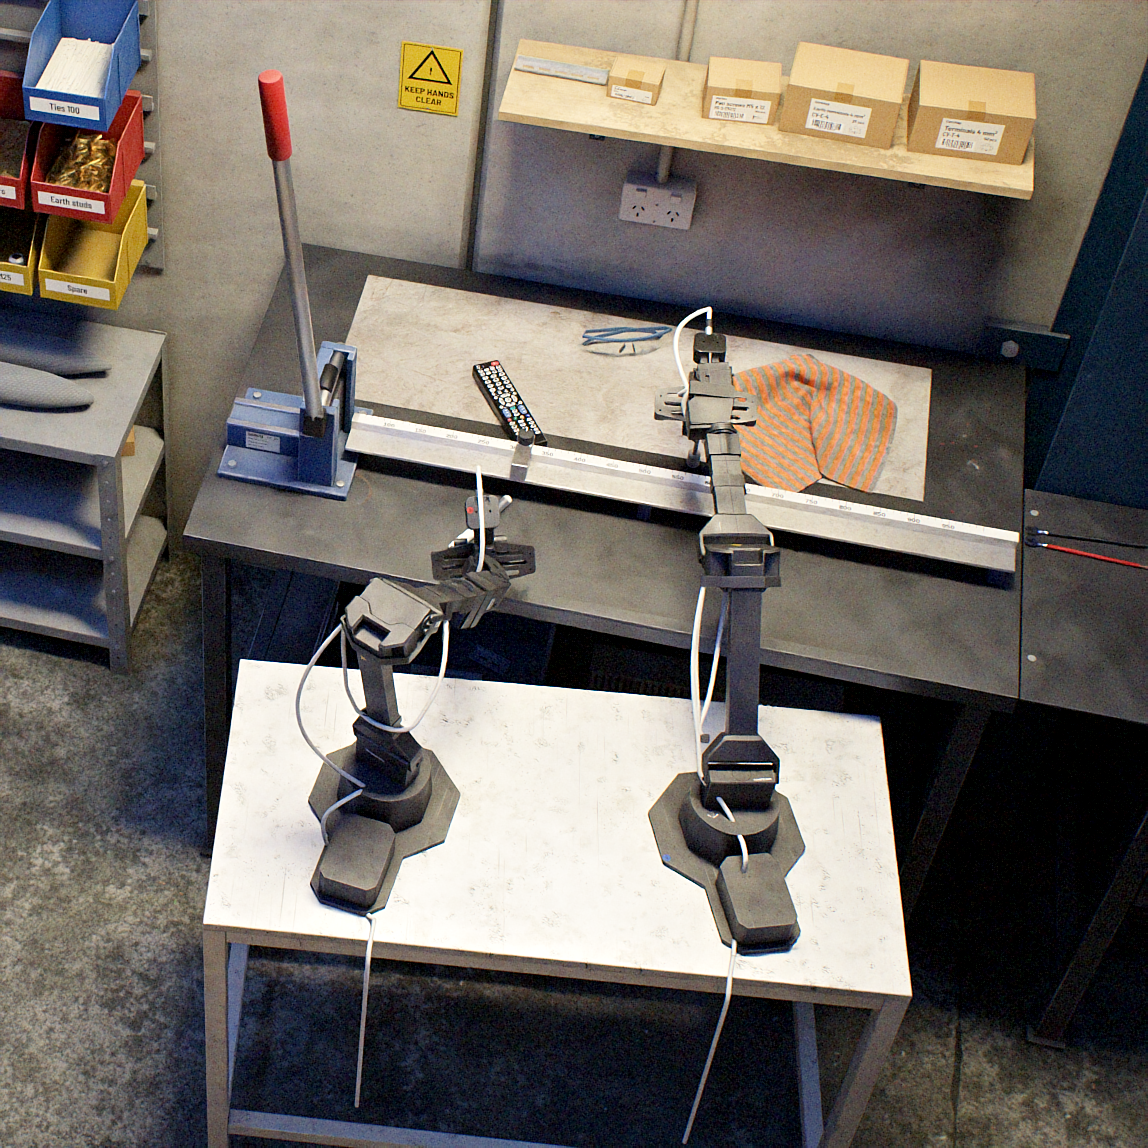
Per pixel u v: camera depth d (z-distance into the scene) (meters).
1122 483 3.362
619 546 3.351
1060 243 3.447
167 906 3.973
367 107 3.637
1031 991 3.811
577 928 3.020
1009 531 3.267
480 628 4.059
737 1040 3.759
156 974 3.876
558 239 3.719
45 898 3.991
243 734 3.265
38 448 3.946
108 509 4.007
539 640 4.036
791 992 2.971
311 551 3.360
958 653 3.191
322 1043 3.774
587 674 4.003
